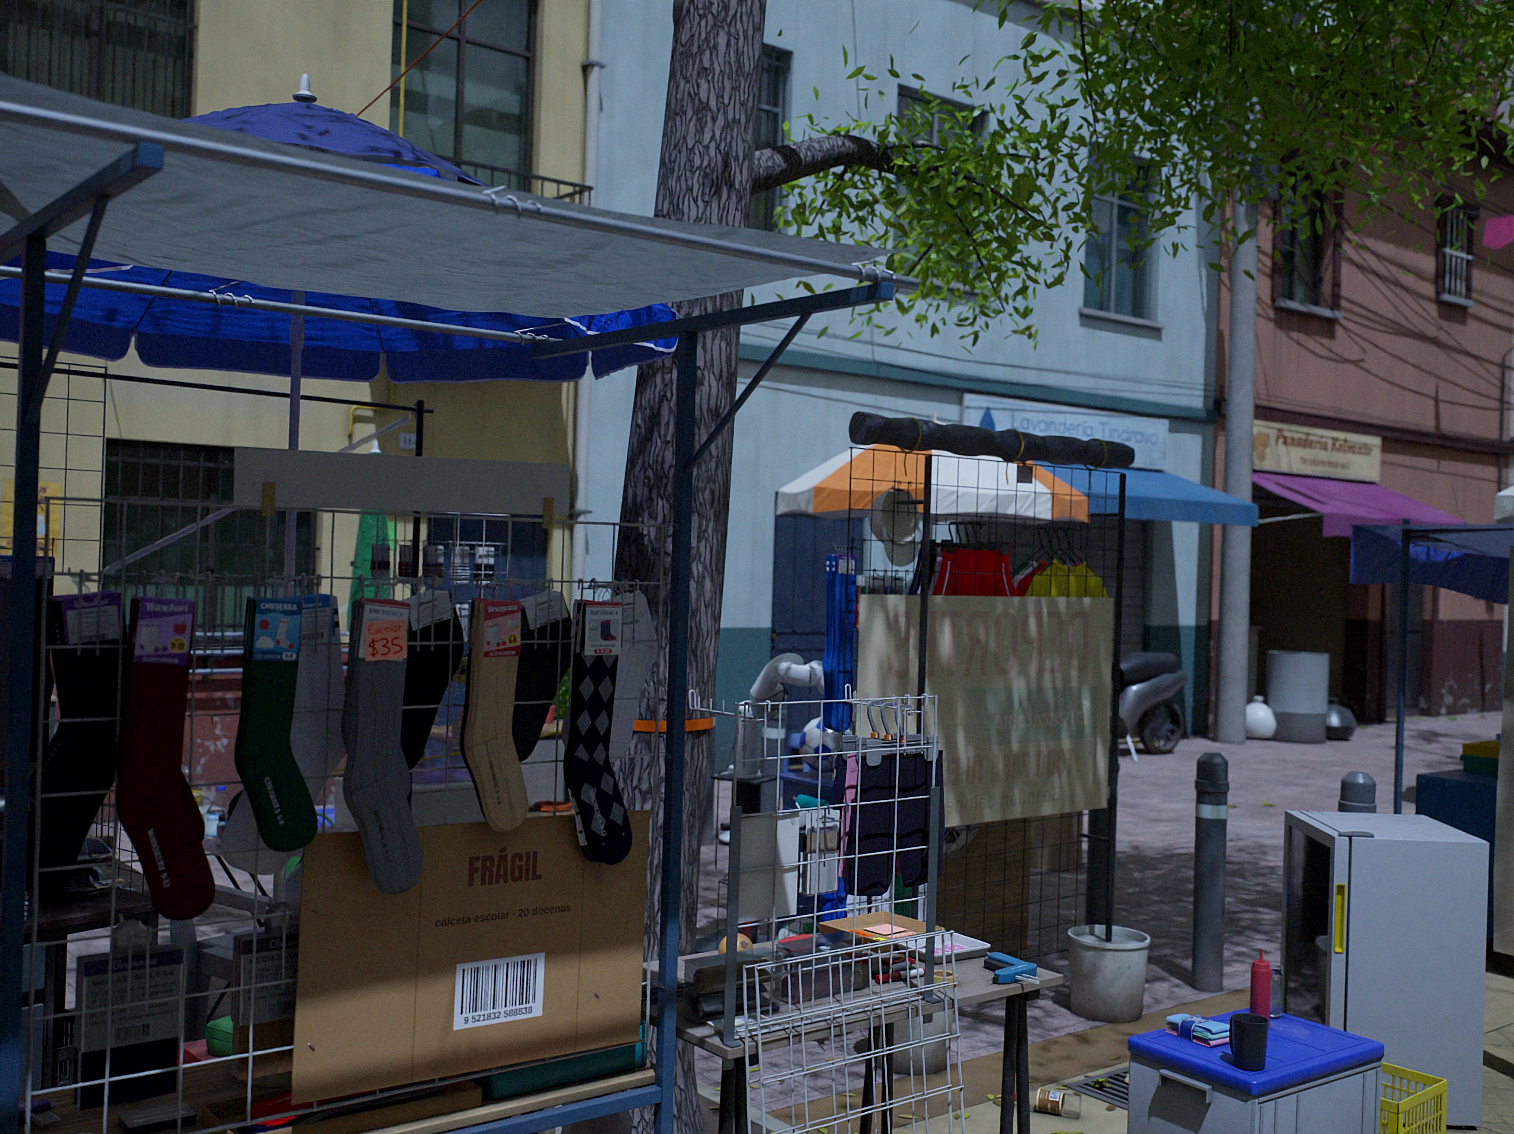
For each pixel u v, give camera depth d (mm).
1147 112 5921
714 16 4470
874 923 3601
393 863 2261
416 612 2375
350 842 2283
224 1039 3452
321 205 1966
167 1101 2441
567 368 4724
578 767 2473
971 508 9292
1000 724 5372
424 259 2265
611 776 2519
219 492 9003
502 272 2342
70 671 2063
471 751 2359
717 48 4461
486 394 10063
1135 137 6202
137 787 2029
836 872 2909
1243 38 4474
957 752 5240
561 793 9258
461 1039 2404
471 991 2413
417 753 2380
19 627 1974
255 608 2138
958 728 5241
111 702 2095
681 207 4410
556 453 10404
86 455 8515
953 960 3005
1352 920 4477
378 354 4964
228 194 1929
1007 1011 3214
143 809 2034
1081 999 5468
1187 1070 3793
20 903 1981
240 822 2212
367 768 2232
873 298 2250
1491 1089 4834
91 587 8544
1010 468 9627
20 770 1978
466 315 4694
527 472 2470
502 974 2448
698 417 4338
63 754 2057
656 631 4257
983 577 5383
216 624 9006
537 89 10331
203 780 8952
